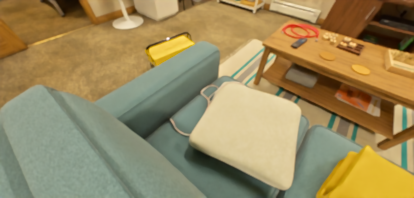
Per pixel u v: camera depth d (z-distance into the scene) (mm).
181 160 594
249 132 548
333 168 572
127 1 2418
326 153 613
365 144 1110
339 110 1140
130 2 2458
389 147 1045
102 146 226
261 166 493
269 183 497
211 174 561
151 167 233
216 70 888
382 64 1012
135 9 2556
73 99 296
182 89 721
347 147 638
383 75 939
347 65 998
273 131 564
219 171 565
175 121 711
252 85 1482
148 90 604
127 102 561
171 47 1514
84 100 318
